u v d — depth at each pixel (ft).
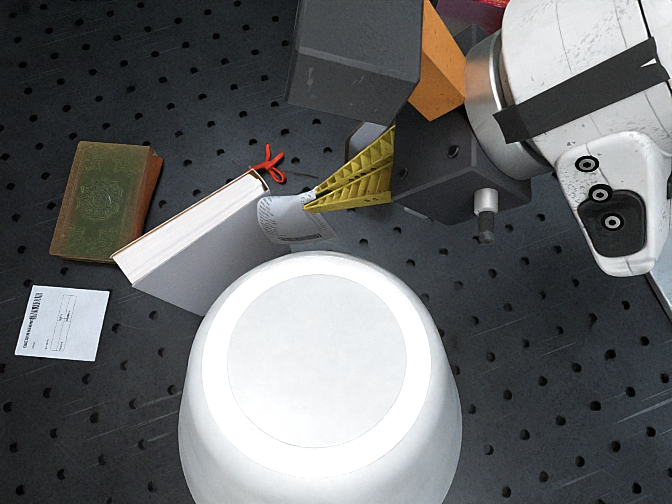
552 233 2.002
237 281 0.799
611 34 0.467
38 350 1.856
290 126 2.143
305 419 0.661
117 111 2.162
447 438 0.789
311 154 2.104
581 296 1.925
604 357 1.856
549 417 1.793
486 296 1.924
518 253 1.976
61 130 2.134
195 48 2.261
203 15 2.316
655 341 1.875
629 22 0.453
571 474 1.737
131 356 1.852
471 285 1.937
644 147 0.512
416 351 0.718
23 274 1.944
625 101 0.488
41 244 1.981
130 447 1.758
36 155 2.098
